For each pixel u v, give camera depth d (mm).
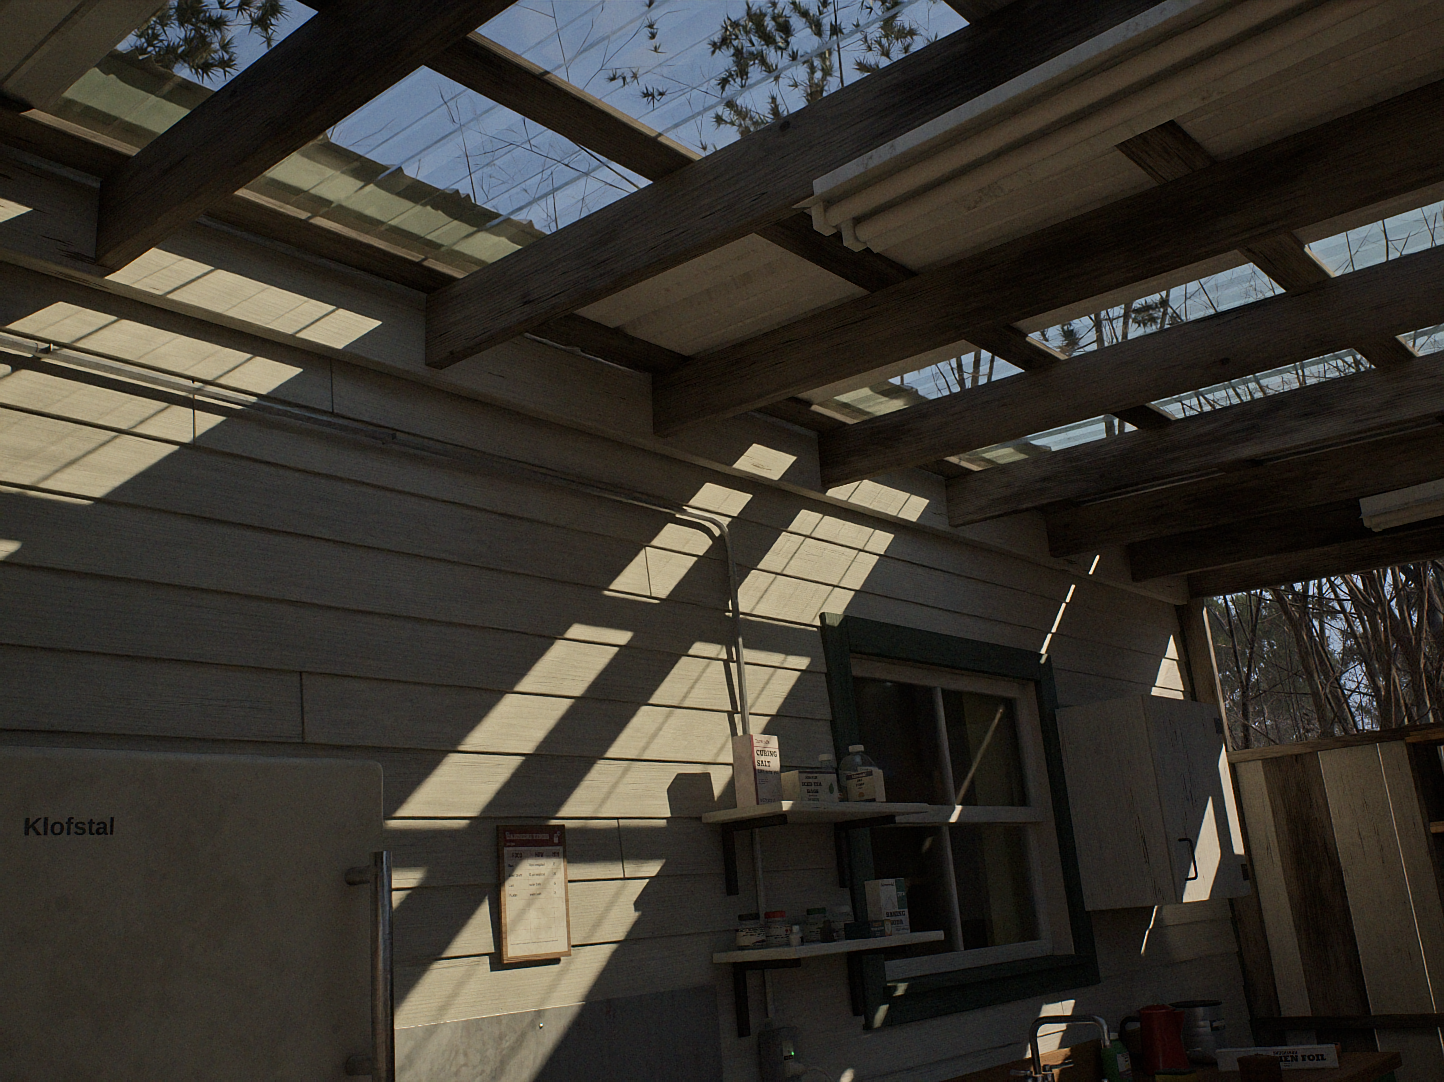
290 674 2164
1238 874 4124
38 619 1878
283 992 1282
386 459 2413
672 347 2864
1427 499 3476
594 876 2543
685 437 3011
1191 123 2089
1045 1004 3684
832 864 3108
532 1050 2324
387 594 2340
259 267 2251
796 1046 2782
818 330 2665
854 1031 3031
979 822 3738
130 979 1177
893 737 5782
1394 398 3094
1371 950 4524
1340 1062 3736
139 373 2056
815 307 2698
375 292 2429
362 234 2302
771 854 2954
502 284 2359
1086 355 2949
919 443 3204
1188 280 2660
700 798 2824
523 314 2307
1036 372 3025
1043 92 1583
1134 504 4124
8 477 1892
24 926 1123
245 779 1305
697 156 2097
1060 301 2331
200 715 2025
